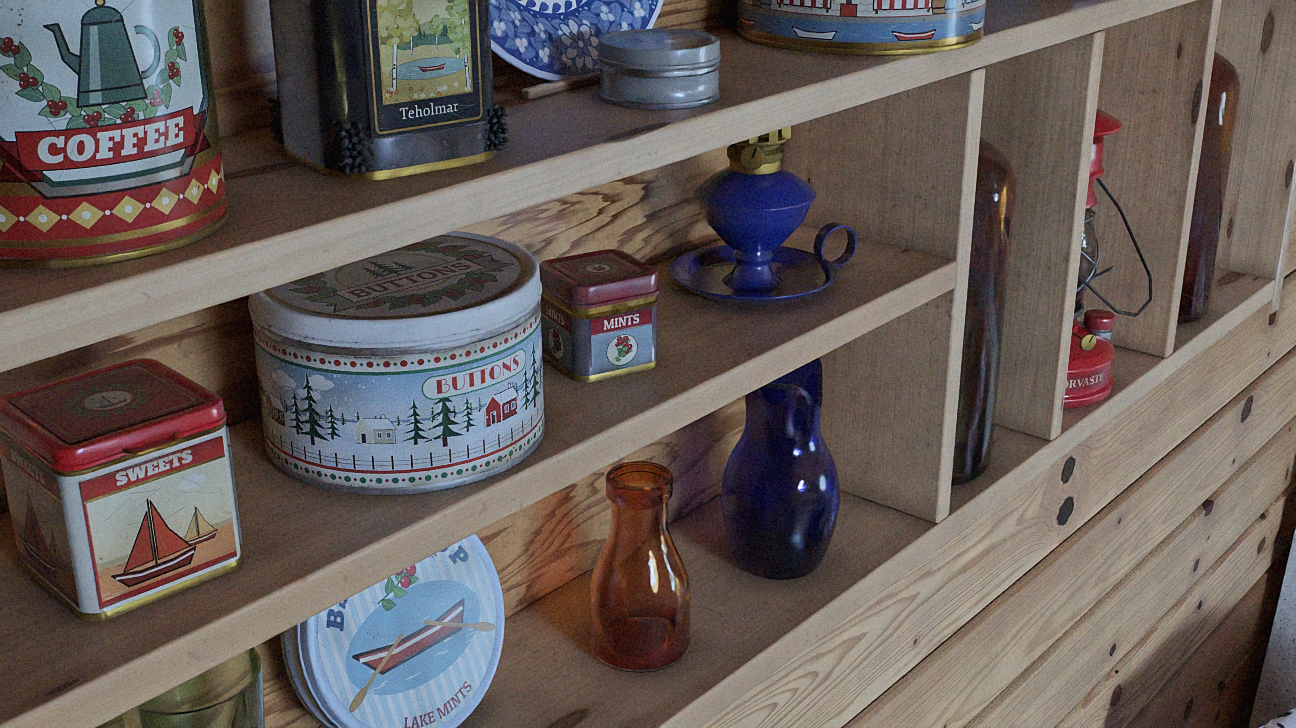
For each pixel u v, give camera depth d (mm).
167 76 526
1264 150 1530
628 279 791
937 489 1058
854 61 870
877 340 1054
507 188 648
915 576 1430
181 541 595
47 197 515
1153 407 1840
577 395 783
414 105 630
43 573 599
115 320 515
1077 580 1781
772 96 785
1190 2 1249
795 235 1040
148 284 521
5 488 606
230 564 615
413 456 673
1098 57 1086
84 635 571
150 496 580
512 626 946
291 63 641
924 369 1035
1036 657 1737
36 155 509
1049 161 1125
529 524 951
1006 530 1575
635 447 764
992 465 1157
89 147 513
